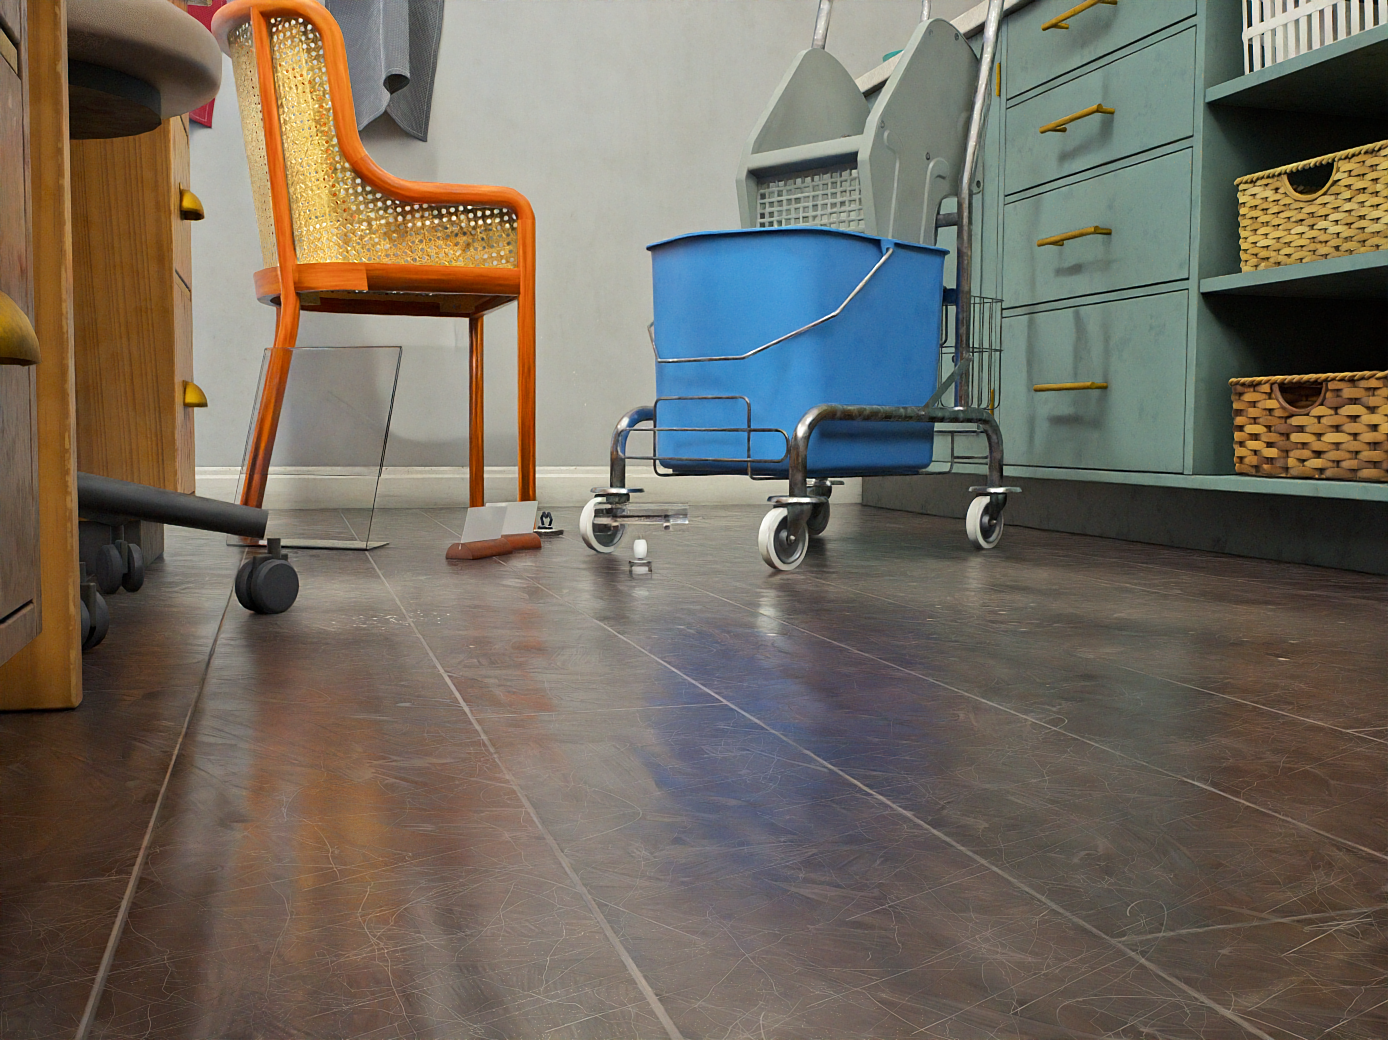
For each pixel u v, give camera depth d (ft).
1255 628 3.739
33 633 2.135
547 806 1.926
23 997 1.267
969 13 7.711
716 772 2.125
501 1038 1.190
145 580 4.740
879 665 3.109
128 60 3.402
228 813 1.880
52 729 2.394
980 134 6.015
